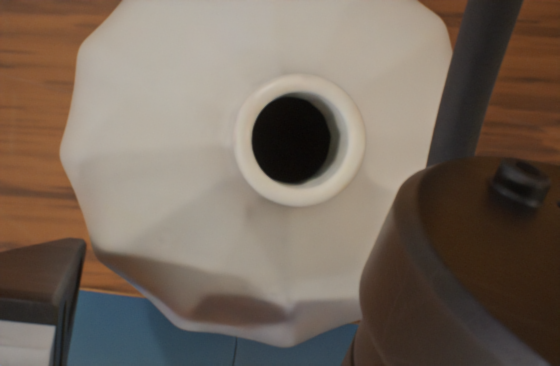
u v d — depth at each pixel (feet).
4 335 0.733
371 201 0.826
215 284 0.843
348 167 0.691
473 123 0.459
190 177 0.814
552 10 1.160
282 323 0.865
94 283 1.143
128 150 0.832
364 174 0.814
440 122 0.466
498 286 0.296
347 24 0.831
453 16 1.154
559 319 0.292
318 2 0.835
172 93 0.818
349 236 0.829
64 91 1.136
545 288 0.306
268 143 1.122
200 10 0.832
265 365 1.137
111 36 0.865
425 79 0.851
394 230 0.319
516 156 1.162
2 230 1.137
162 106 0.822
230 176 0.781
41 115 1.135
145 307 1.129
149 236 0.841
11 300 0.744
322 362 1.140
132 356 1.130
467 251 0.309
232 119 0.744
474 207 0.339
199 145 0.803
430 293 0.292
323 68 0.804
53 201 1.139
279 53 0.806
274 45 0.810
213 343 1.134
